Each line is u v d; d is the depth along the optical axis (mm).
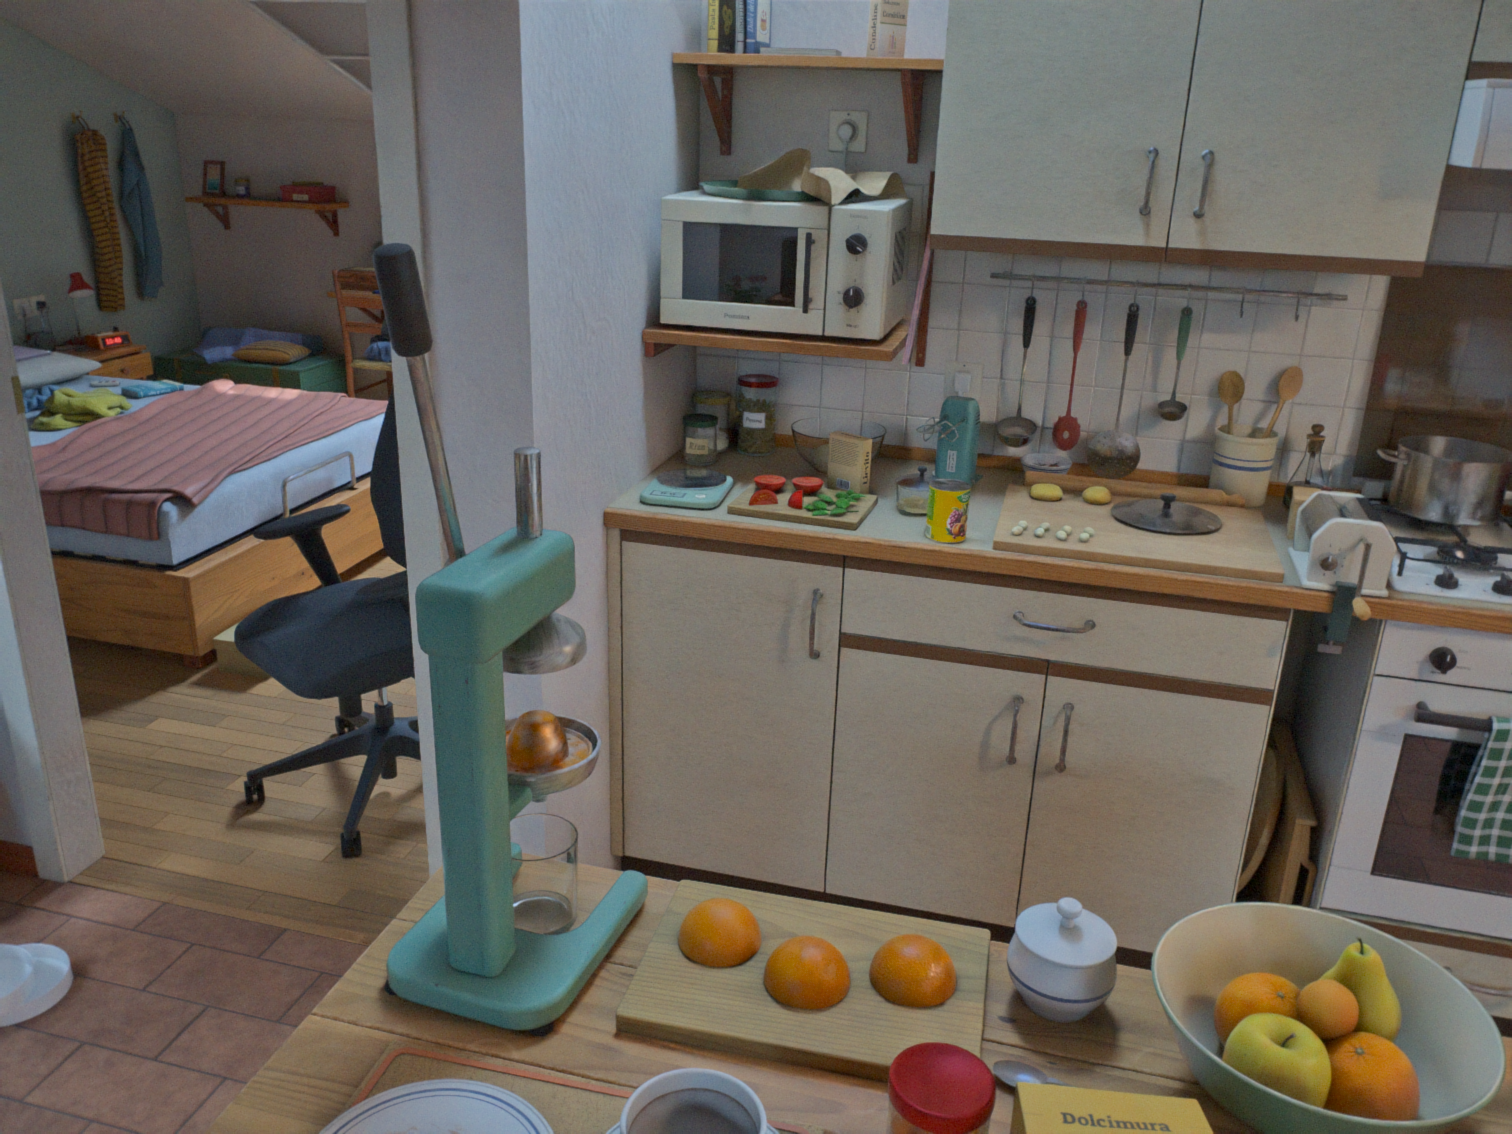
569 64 2022
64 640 2633
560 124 2016
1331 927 1050
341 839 2822
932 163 2607
